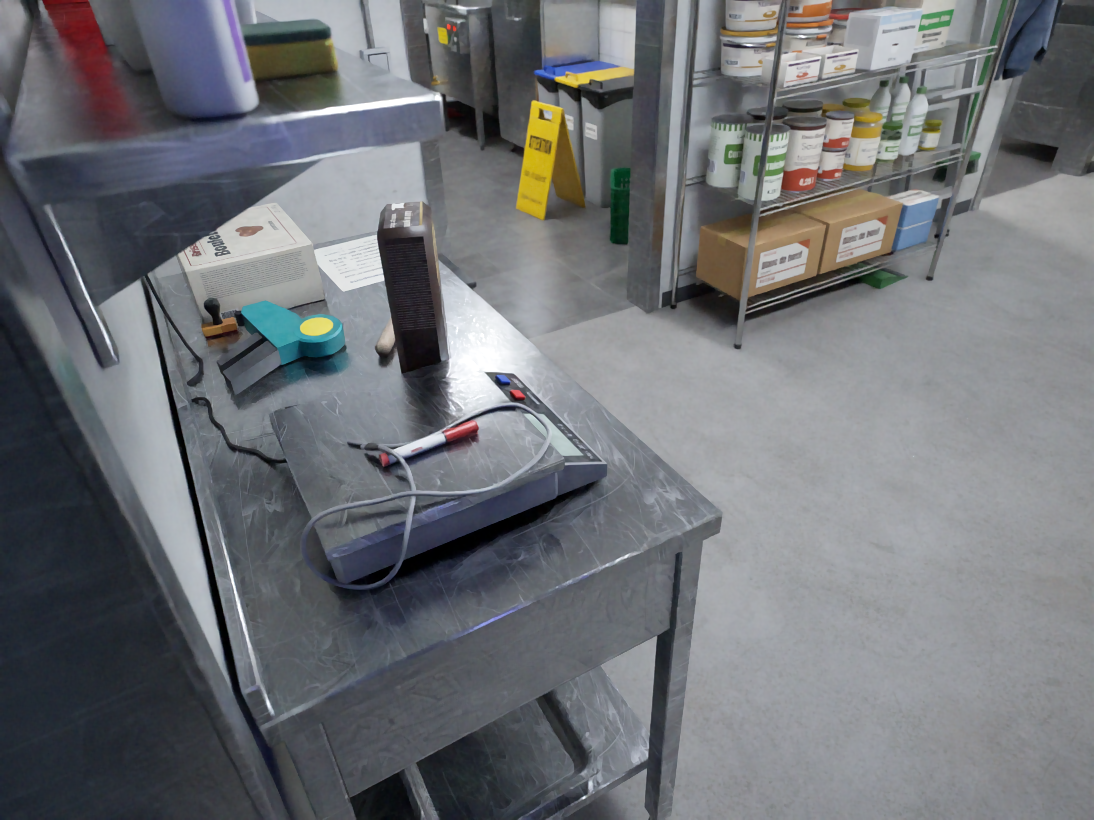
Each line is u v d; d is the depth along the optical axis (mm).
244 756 575
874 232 3104
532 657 937
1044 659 1727
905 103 3152
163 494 709
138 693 490
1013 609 1846
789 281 3001
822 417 2542
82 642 450
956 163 3524
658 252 3094
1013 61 3421
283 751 1045
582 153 4405
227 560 834
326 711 760
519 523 946
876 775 1517
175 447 990
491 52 5149
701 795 1495
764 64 2480
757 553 2031
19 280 365
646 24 2658
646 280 3164
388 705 842
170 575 502
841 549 2031
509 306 3352
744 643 1790
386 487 886
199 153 452
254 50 555
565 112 4371
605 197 4332
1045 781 1499
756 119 2790
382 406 1032
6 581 409
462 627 814
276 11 2012
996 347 2873
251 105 477
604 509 961
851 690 1676
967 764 1531
